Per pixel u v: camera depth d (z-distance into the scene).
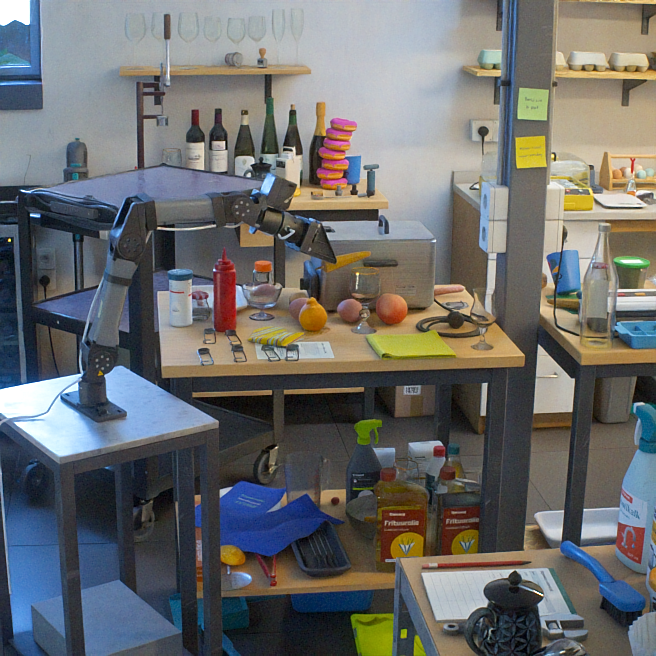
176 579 3.784
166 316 3.364
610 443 4.972
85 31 4.970
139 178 4.395
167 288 4.506
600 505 4.423
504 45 3.194
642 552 2.010
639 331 3.187
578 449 3.195
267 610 3.712
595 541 3.768
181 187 4.241
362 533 3.454
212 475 2.822
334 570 3.258
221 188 4.229
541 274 3.336
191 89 5.090
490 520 3.241
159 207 2.764
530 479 4.638
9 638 3.098
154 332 3.980
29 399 2.903
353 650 3.504
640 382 5.541
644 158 5.417
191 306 3.284
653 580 1.833
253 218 2.832
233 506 3.633
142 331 3.922
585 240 4.867
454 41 5.172
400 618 2.111
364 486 3.589
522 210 3.278
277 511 3.588
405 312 3.303
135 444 2.687
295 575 3.287
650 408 1.999
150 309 3.931
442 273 5.445
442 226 5.386
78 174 4.858
